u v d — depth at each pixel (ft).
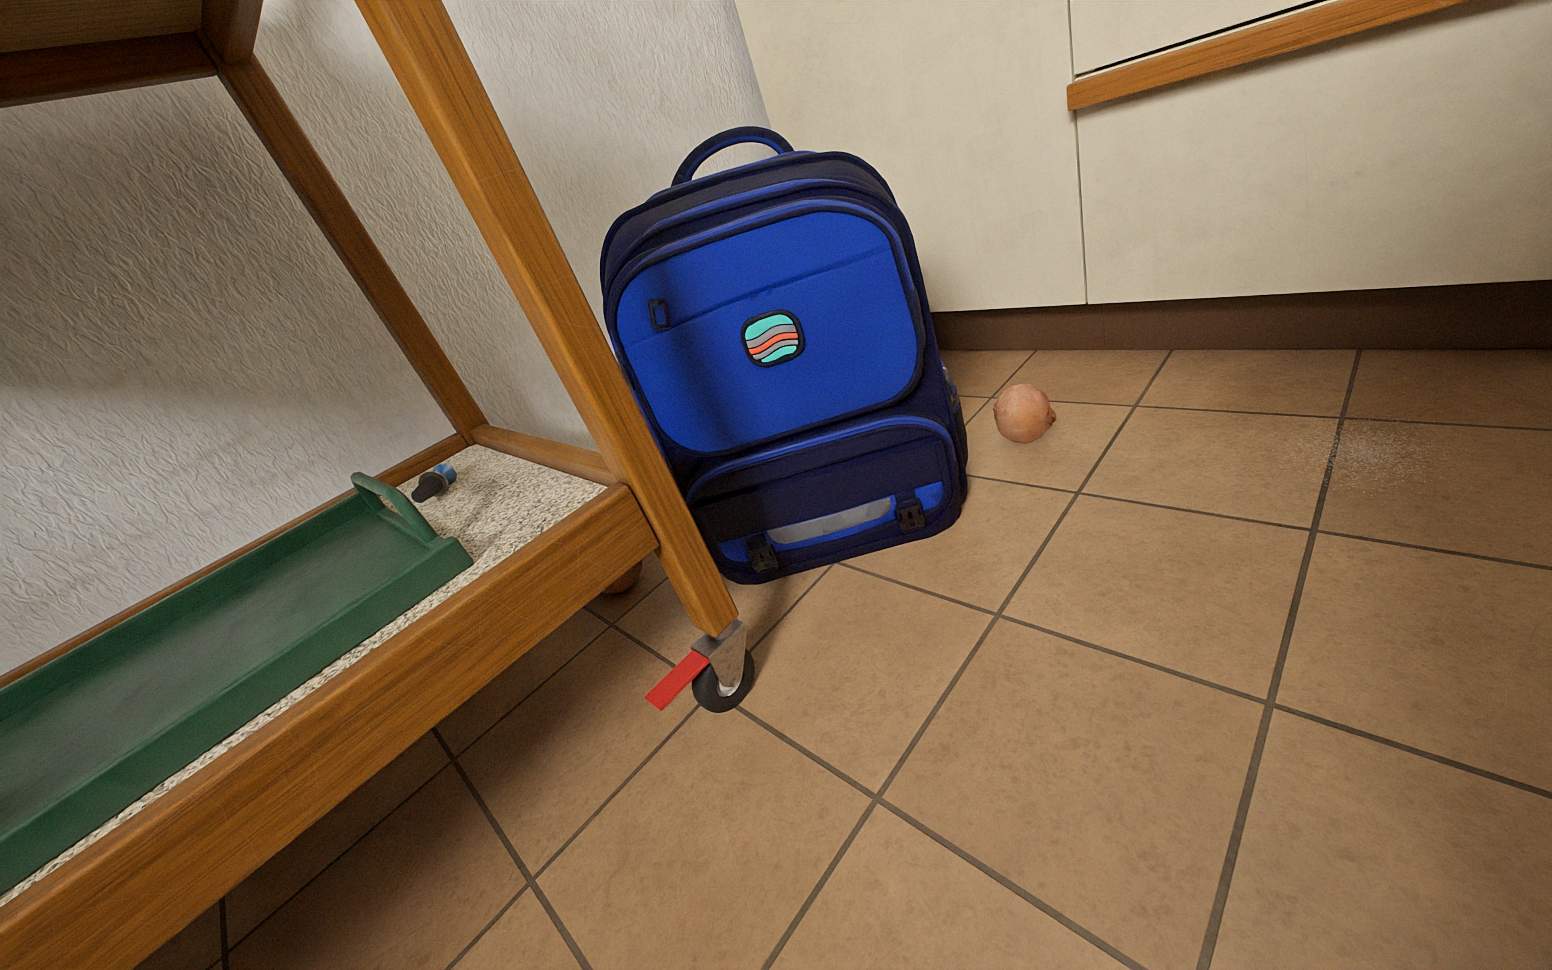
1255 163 2.072
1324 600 1.499
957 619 1.812
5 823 1.072
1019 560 1.942
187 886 0.937
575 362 1.246
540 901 1.460
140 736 1.184
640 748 1.765
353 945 1.512
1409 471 1.762
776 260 1.674
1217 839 1.149
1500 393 1.917
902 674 1.702
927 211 2.965
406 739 1.135
